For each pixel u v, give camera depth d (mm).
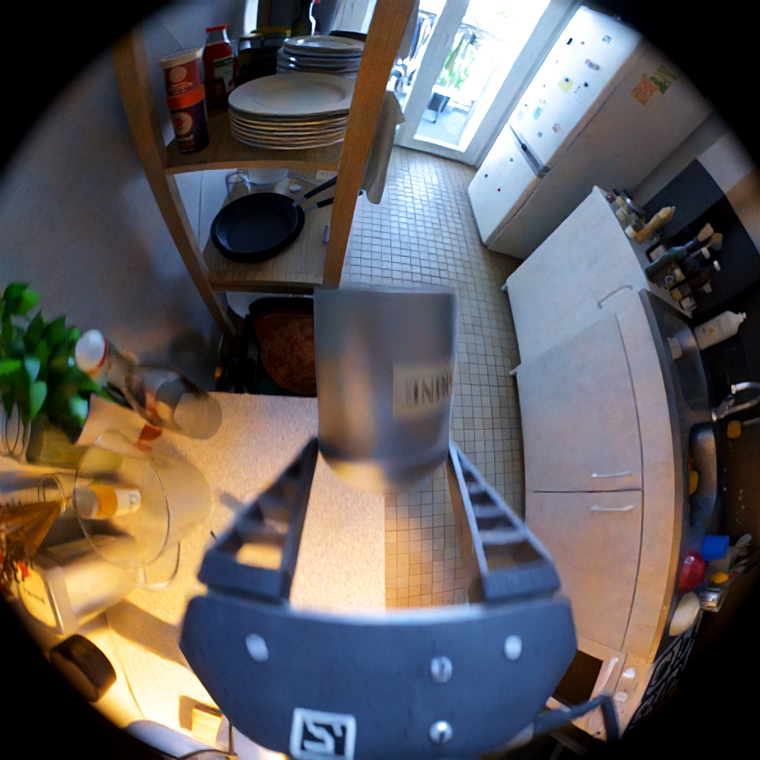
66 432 173
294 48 341
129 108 202
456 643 62
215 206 792
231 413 409
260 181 837
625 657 429
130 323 457
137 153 314
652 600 447
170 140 401
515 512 1249
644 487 621
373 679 52
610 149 790
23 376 104
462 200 1789
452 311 124
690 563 405
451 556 1131
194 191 612
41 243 174
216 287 752
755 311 450
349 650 60
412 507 1163
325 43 383
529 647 57
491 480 1268
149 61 188
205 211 725
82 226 250
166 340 634
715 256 584
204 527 352
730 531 463
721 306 618
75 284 271
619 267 786
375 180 1107
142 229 428
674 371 585
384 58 229
